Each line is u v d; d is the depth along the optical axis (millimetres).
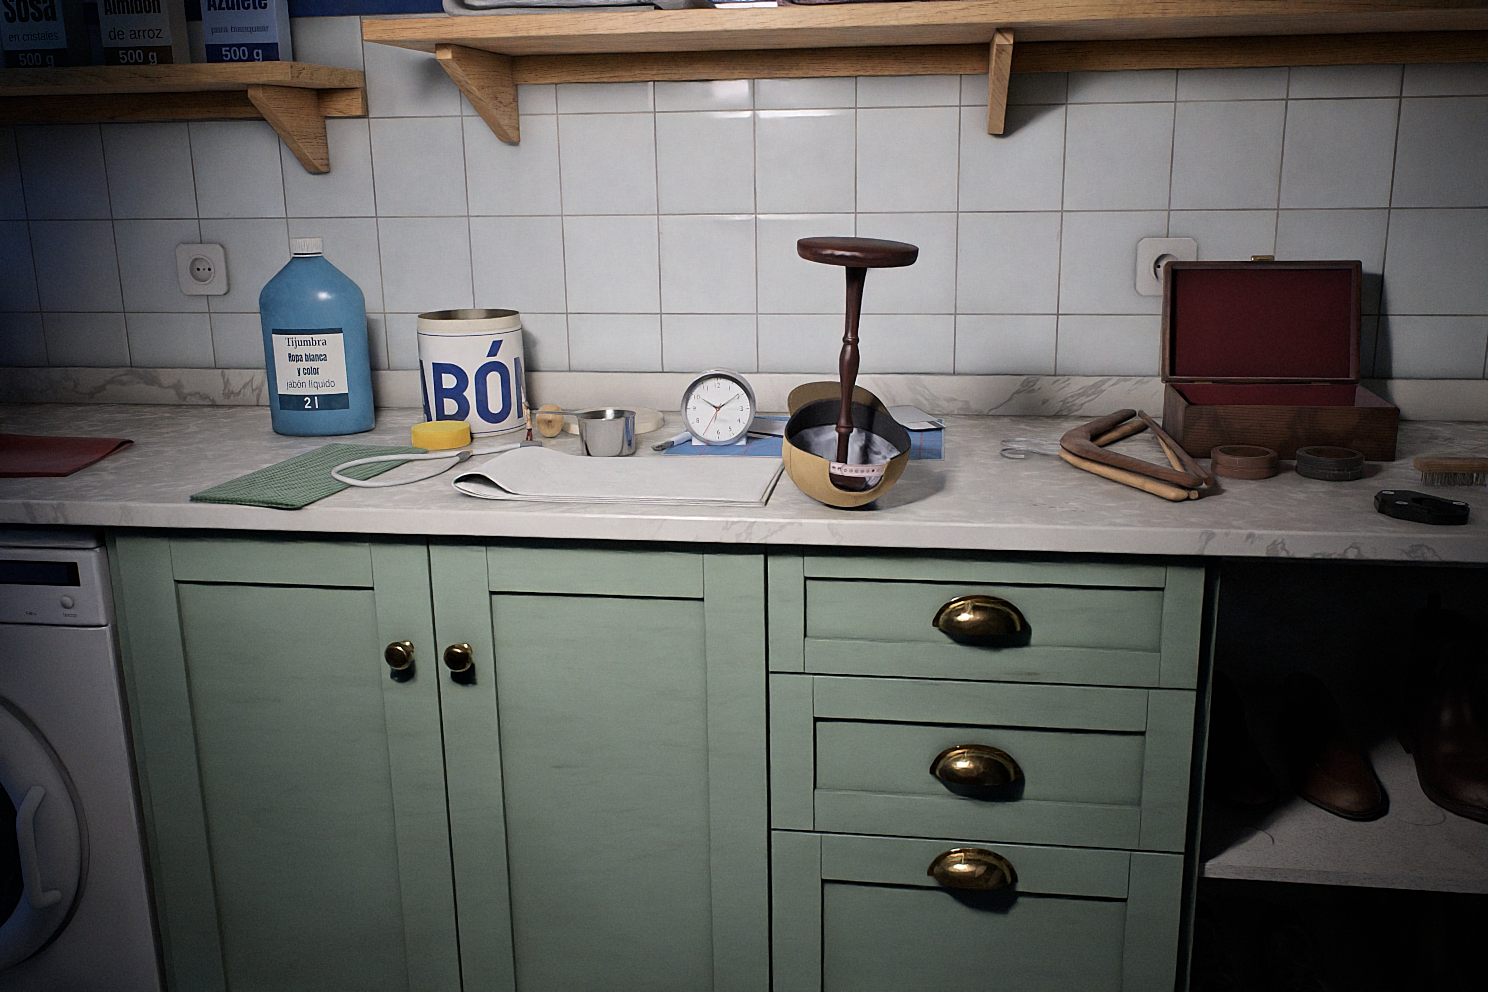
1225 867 1550
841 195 1978
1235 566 2009
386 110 2046
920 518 1458
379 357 2146
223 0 1894
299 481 1647
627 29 1632
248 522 1560
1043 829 1538
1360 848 1580
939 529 1441
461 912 1680
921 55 1893
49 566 1653
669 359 2077
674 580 1528
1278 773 1770
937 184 1954
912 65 1898
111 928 1782
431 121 2040
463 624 1581
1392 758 1808
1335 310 1854
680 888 1635
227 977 1767
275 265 2133
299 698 1647
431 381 1903
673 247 2033
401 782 1646
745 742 1565
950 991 1616
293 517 1550
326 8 2017
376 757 1652
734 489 1560
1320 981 1825
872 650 1514
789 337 2041
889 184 1964
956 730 1532
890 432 1553
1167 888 1533
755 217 2004
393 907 1702
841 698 1534
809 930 1614
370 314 2130
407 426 1995
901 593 1501
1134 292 1951
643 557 1527
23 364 2241
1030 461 1712
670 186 2011
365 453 1792
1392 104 1840
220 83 1850
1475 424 1891
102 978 1805
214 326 2174
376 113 2049
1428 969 1814
